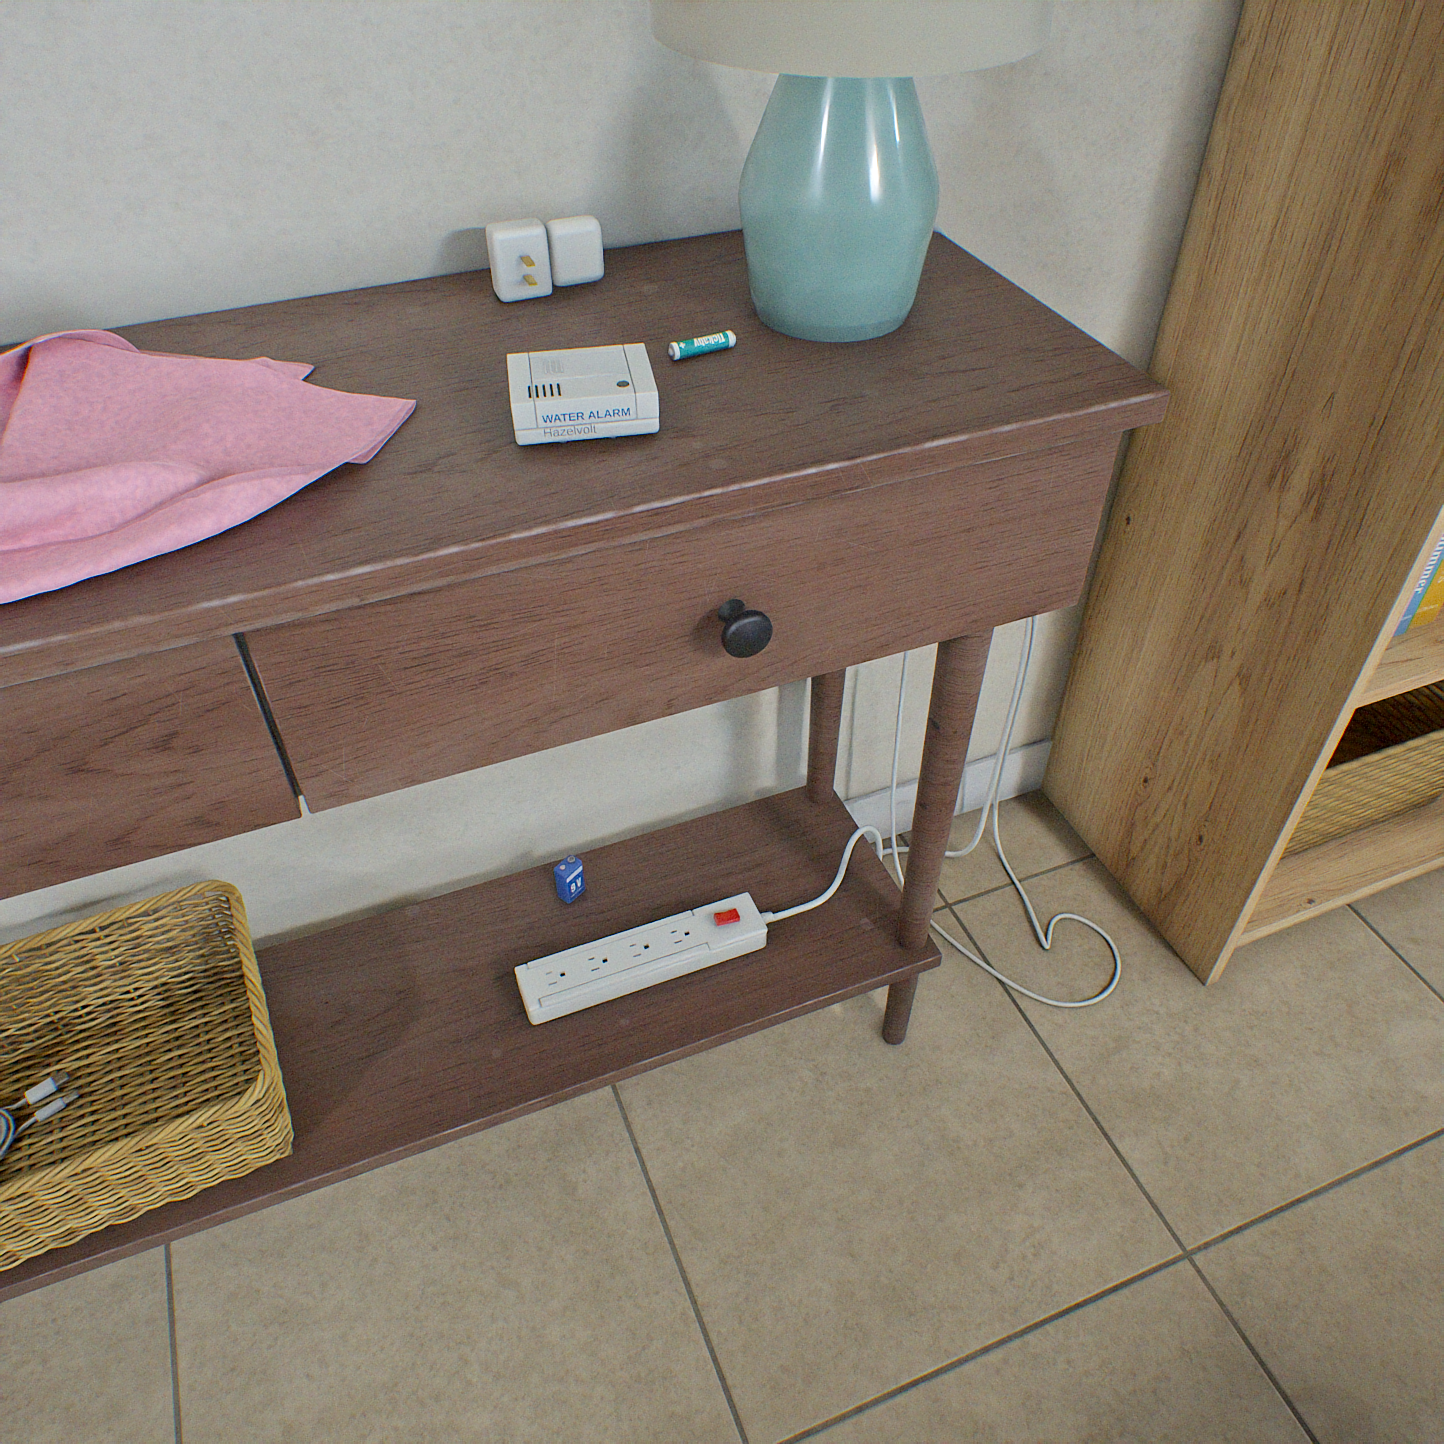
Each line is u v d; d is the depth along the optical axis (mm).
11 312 737
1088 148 959
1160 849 1334
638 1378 1025
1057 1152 1178
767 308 742
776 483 622
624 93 793
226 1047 1060
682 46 611
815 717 1202
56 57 662
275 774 639
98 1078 1037
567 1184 1156
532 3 737
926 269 824
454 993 1109
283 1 686
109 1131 1001
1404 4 800
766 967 1130
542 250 767
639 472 623
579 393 626
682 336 745
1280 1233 1116
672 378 703
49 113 678
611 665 681
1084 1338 1048
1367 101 846
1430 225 826
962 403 679
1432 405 863
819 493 638
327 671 608
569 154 806
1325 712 1044
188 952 1079
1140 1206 1137
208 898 1052
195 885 1043
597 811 1258
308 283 795
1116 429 693
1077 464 721
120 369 680
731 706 1231
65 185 704
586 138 803
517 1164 1171
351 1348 1044
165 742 598
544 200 820
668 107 811
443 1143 1015
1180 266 1065
